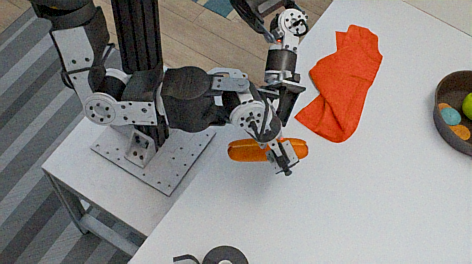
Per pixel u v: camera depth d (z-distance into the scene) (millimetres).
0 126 1866
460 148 1051
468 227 975
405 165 1042
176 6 2260
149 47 988
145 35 960
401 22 1264
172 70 778
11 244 1629
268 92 991
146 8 901
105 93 772
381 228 964
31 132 1863
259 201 979
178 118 796
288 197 987
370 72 1164
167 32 2174
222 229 944
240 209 968
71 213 1513
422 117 1111
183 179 1289
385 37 1231
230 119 771
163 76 816
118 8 913
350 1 1290
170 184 1268
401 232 962
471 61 1213
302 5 2316
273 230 949
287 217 965
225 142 1043
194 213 957
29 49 2072
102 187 1261
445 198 1007
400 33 1243
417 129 1093
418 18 1277
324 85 1117
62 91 1970
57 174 1270
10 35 2107
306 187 1001
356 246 942
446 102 1137
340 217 972
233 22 2229
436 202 1001
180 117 792
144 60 996
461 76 1122
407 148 1065
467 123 1109
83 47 717
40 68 2023
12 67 2017
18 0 2228
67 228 1677
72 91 1973
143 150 1305
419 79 1168
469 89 1151
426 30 1256
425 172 1037
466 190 1020
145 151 1304
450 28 1268
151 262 900
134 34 951
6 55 2048
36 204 1713
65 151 1307
